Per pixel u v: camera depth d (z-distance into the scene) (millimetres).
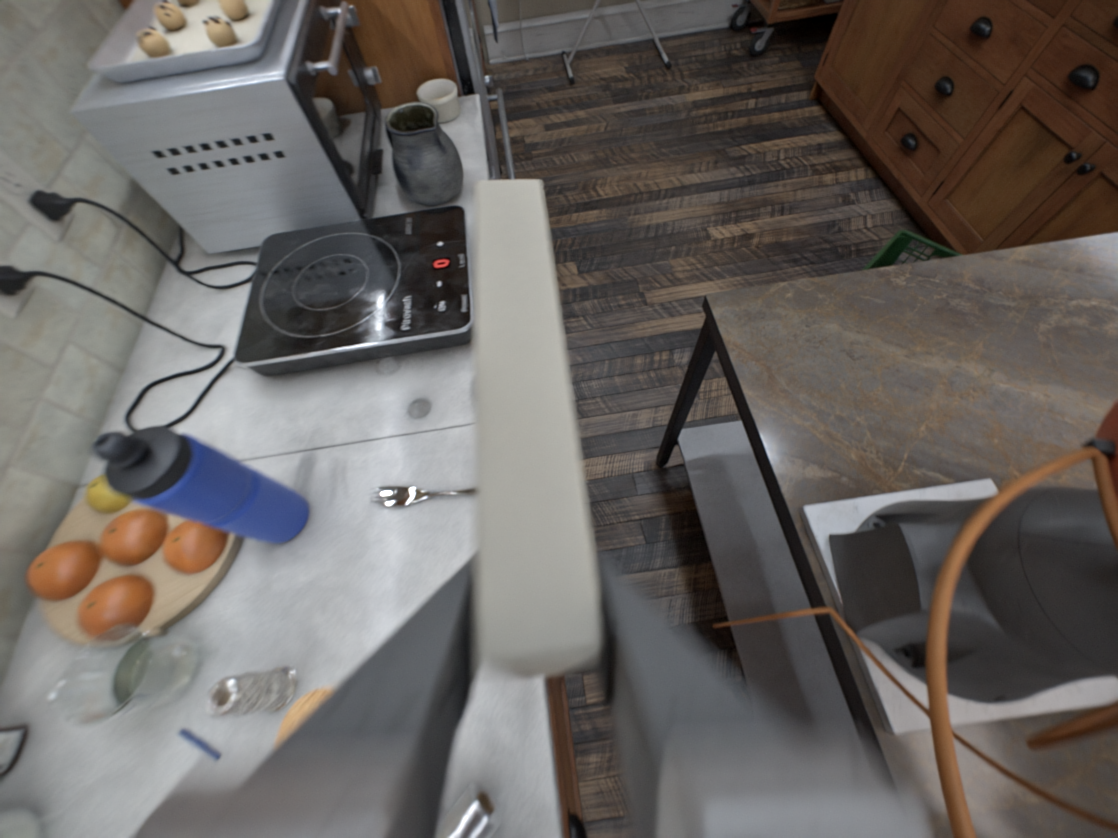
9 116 609
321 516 575
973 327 752
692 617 1310
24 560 548
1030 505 406
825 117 2399
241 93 601
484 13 2721
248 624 519
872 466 653
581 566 100
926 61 1751
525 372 129
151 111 604
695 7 2830
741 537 1186
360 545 553
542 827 415
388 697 66
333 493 589
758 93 2551
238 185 708
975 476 635
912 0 1777
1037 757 487
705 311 842
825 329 772
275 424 647
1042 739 299
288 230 789
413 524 561
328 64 645
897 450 661
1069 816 463
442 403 642
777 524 1195
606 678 90
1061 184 1381
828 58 2267
